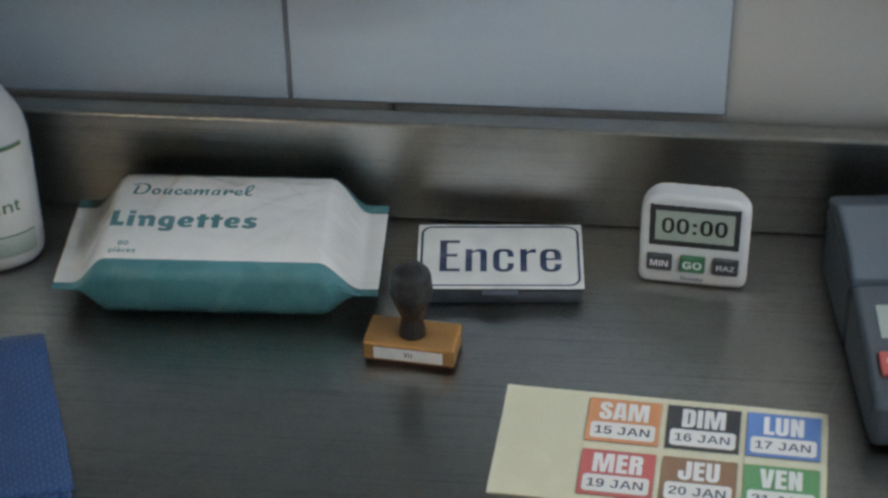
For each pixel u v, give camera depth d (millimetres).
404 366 1362
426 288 1330
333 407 1331
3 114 1388
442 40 1430
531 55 1431
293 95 1468
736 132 1430
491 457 1291
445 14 1418
